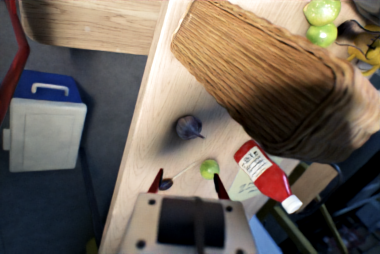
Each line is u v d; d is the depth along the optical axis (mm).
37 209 1546
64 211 1677
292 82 201
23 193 1408
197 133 466
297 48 201
